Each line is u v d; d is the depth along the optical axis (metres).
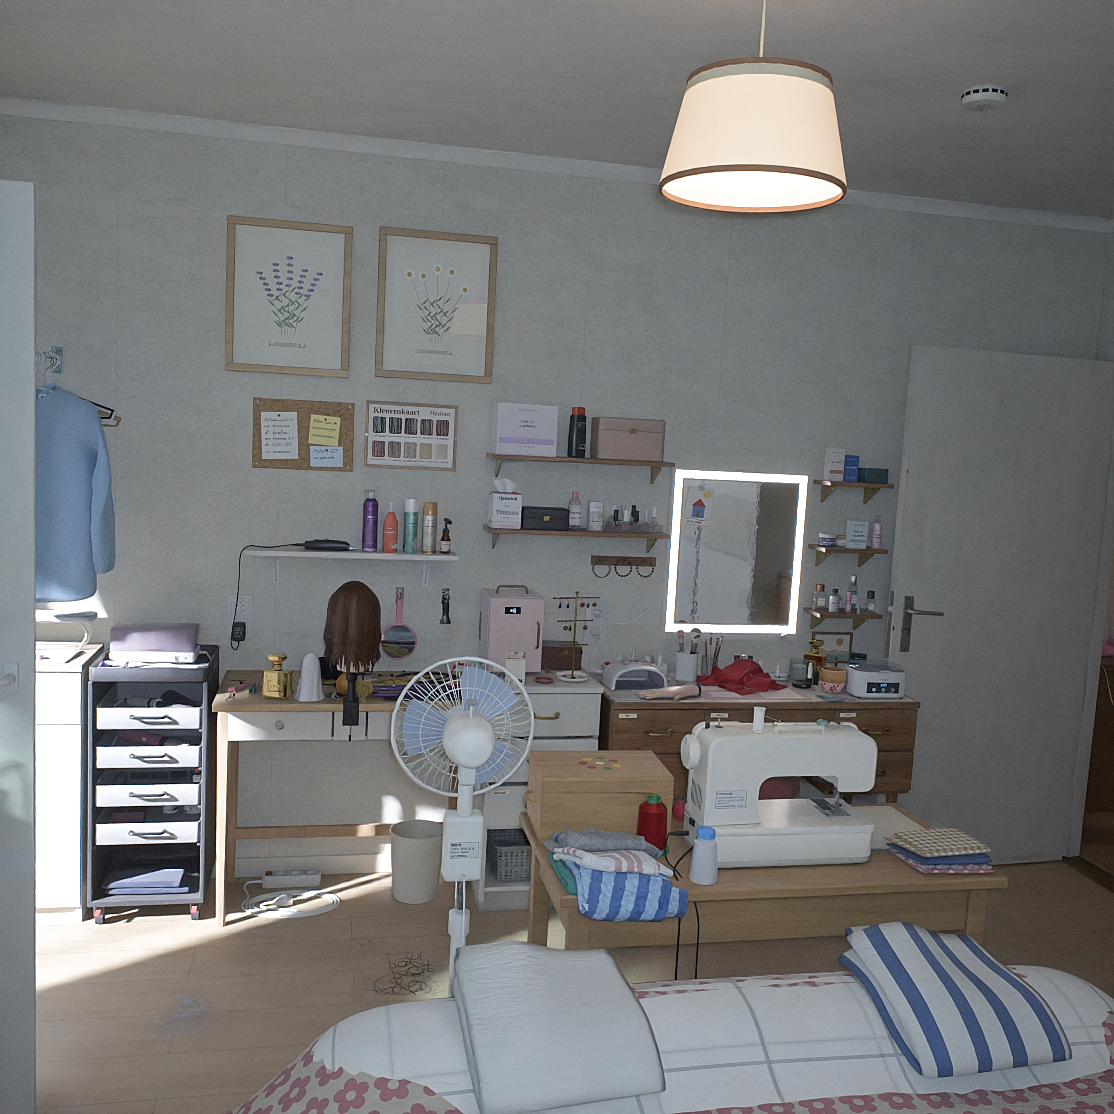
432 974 3.236
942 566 4.075
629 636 4.052
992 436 4.066
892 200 4.038
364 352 3.724
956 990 1.882
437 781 3.964
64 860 3.391
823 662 4.108
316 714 3.436
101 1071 2.675
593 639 4.015
